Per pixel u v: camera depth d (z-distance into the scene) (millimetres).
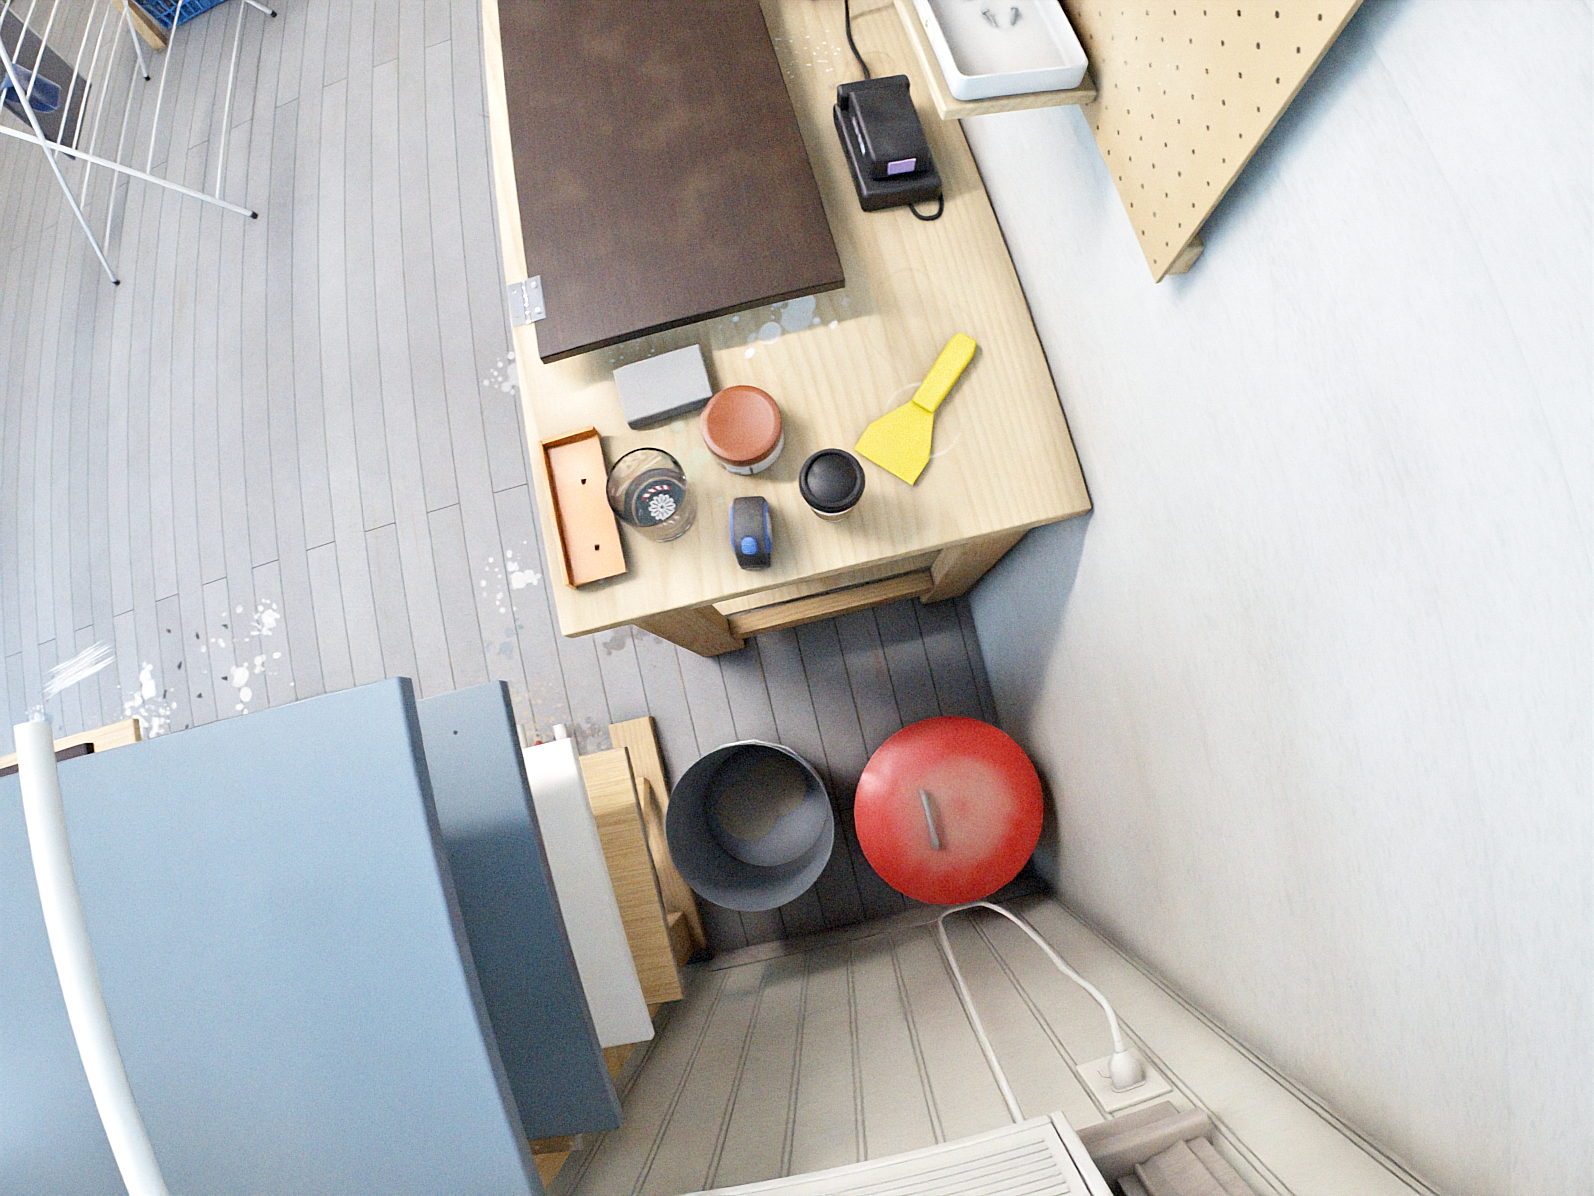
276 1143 450
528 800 674
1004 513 912
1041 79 546
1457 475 360
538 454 919
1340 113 359
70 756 923
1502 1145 368
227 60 1996
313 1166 449
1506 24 234
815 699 1763
